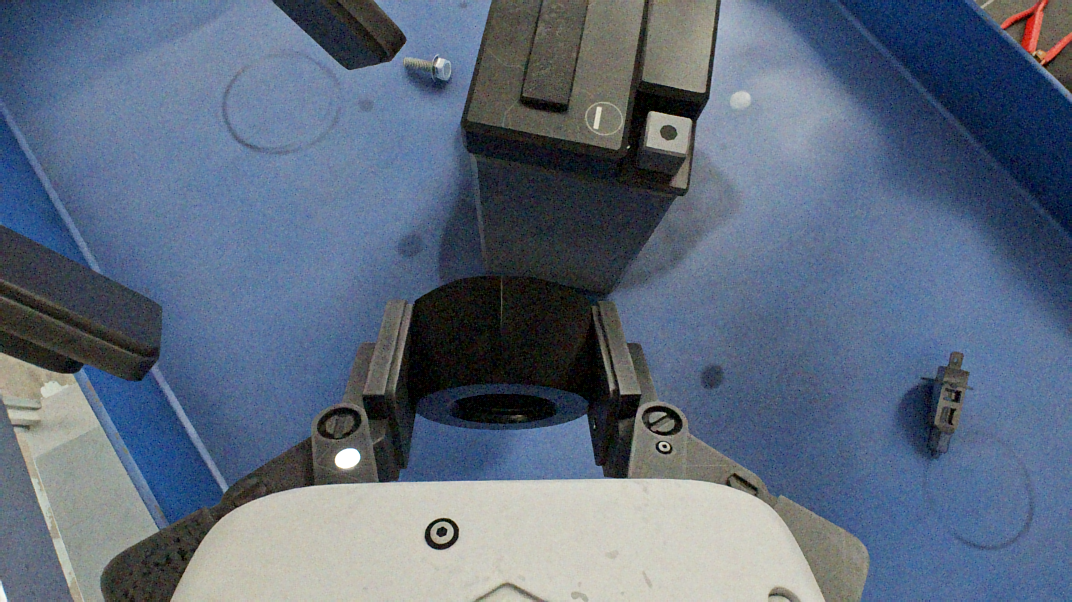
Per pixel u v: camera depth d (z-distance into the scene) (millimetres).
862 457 267
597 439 148
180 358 261
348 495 91
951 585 254
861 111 318
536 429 262
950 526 261
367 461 113
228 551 83
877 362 280
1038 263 299
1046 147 288
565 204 190
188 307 268
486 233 229
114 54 300
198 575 80
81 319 95
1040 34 707
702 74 162
